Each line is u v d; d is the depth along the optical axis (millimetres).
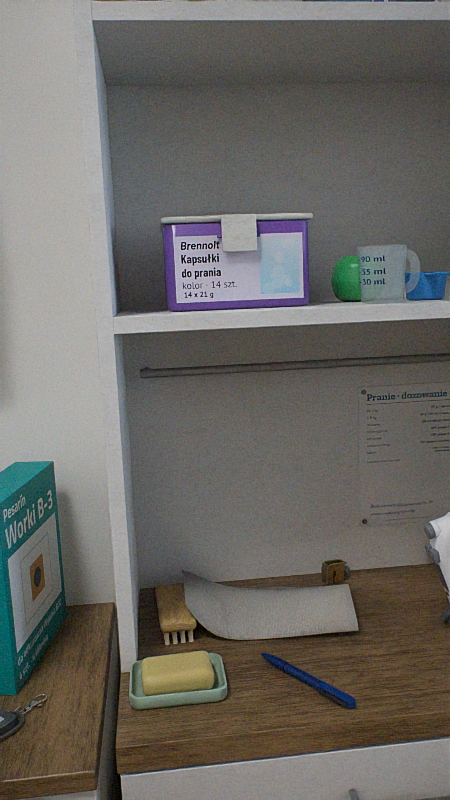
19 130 895
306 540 1026
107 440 743
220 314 735
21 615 809
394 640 836
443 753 706
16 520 802
